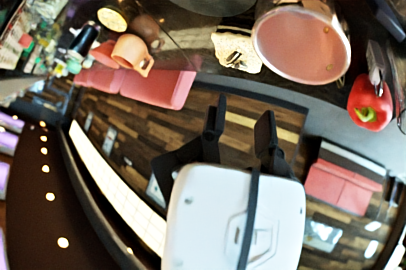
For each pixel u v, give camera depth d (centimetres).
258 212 8.1
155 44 34.2
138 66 38.4
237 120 191.3
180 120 233.2
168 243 6.9
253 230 7.2
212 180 8.6
